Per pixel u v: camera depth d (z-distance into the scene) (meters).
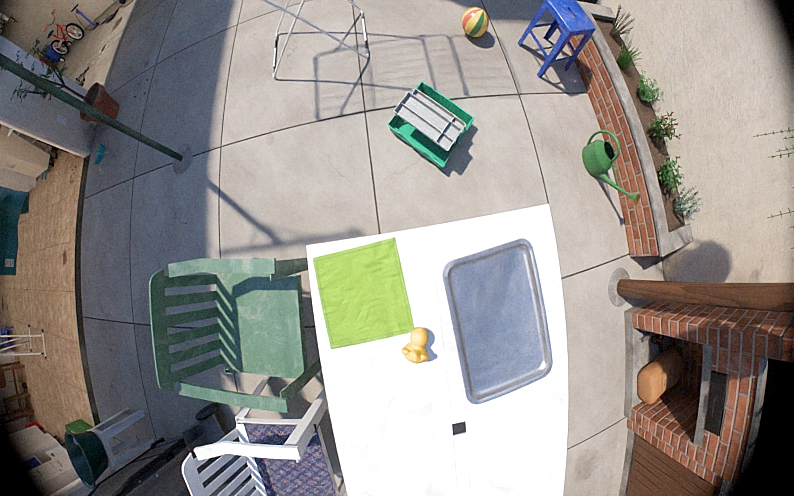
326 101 1.599
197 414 1.113
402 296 0.691
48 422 1.161
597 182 1.415
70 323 1.412
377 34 1.681
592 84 1.455
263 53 1.717
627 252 1.318
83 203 1.630
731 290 0.485
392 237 0.721
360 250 0.718
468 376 0.633
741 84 0.529
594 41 1.304
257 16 1.808
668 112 1.106
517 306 0.664
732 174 0.687
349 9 1.745
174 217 1.525
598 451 1.073
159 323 0.667
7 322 1.441
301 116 1.590
